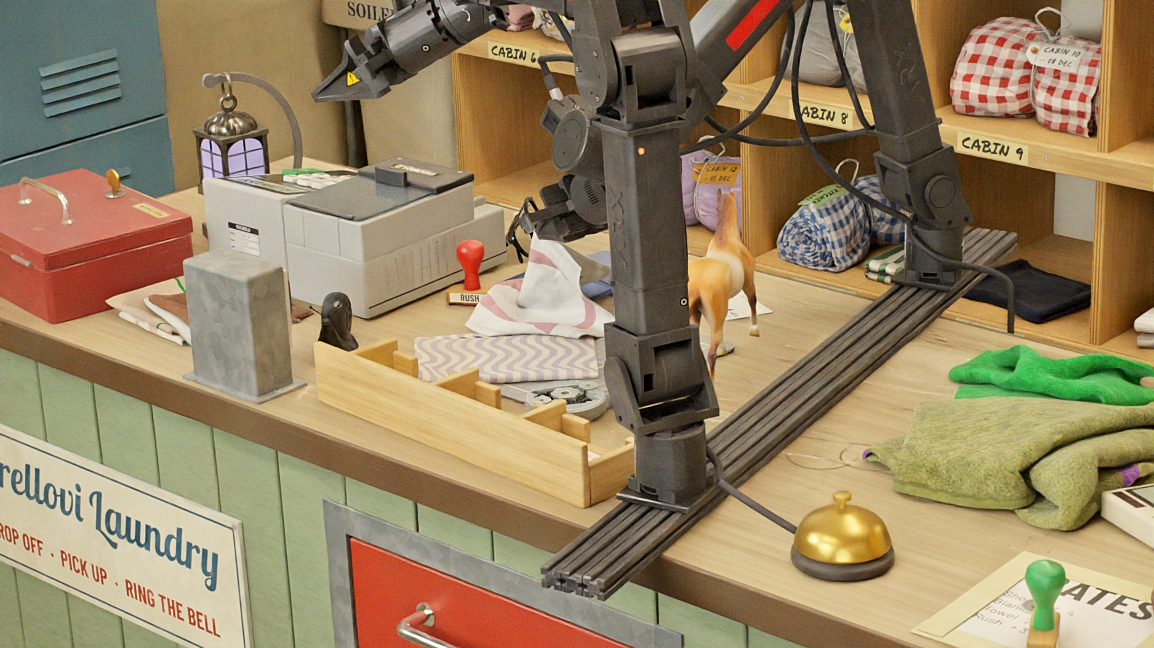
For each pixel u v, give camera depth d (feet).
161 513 8.368
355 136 16.012
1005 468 6.725
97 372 8.246
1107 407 6.994
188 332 8.247
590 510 6.927
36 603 9.169
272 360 7.792
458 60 14.824
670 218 6.599
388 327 8.355
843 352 7.831
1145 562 6.495
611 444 7.356
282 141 15.794
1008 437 6.880
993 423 6.997
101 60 12.720
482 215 8.741
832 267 13.478
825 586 6.435
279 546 7.990
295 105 15.809
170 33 14.914
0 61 12.275
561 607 7.101
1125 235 12.239
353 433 7.509
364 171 8.726
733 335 8.161
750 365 7.906
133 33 12.858
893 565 6.534
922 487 6.899
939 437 7.017
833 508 6.515
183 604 8.445
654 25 6.622
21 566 9.120
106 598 8.778
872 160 14.399
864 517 6.493
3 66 12.295
